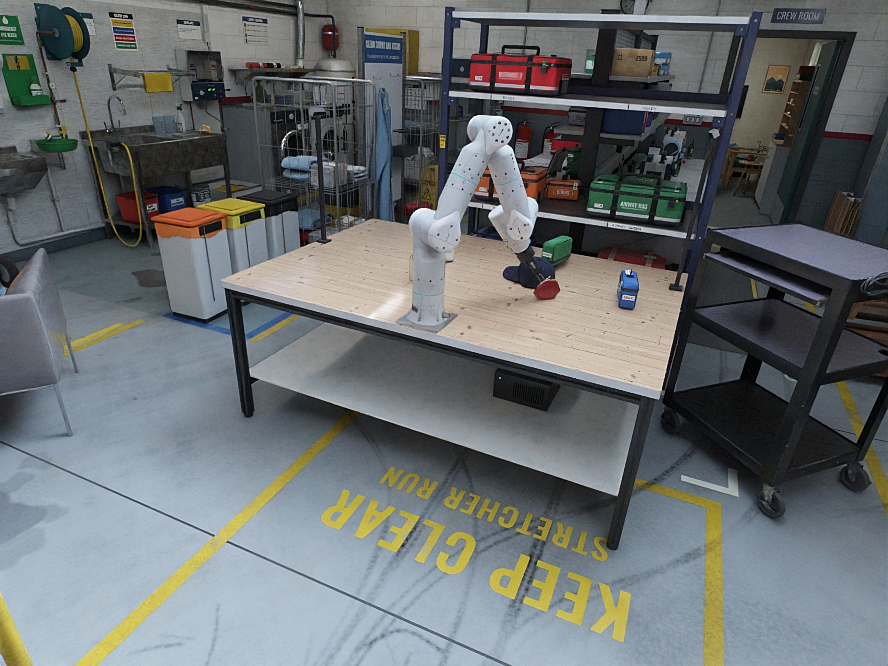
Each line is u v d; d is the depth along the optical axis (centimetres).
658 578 204.7
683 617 190.6
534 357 197.8
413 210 563.8
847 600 199.8
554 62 284.9
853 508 242.9
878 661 179.4
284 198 414.8
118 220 515.1
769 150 773.3
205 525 217.6
